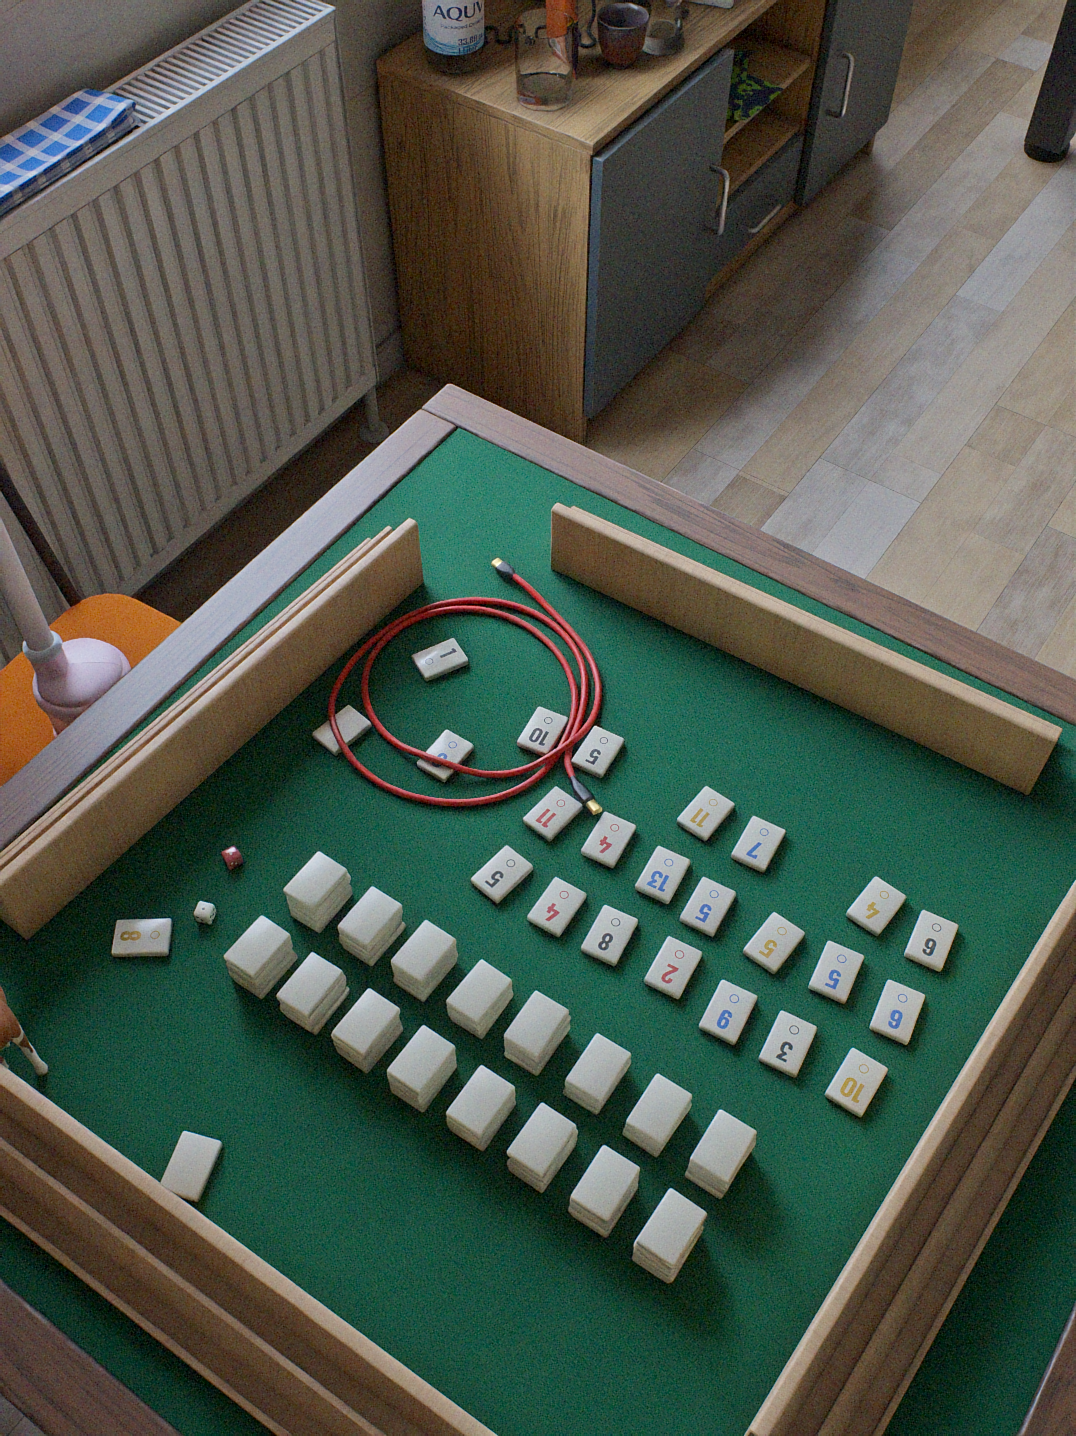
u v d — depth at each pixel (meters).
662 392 2.448
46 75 1.593
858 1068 0.914
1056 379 2.471
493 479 1.249
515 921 0.986
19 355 1.585
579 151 1.931
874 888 0.994
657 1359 0.815
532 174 2.009
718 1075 0.918
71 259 1.583
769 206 2.557
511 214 2.087
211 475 1.993
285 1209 0.866
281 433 2.076
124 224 1.631
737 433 2.386
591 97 1.978
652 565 1.105
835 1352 0.780
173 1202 0.797
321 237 1.938
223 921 0.985
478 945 0.974
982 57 3.118
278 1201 0.869
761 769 1.063
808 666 1.085
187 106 1.619
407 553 1.128
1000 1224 0.862
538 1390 0.805
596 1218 0.836
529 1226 0.860
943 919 0.979
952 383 2.464
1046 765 1.066
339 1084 0.914
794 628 1.063
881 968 0.965
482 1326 0.826
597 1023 0.940
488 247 2.163
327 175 1.887
